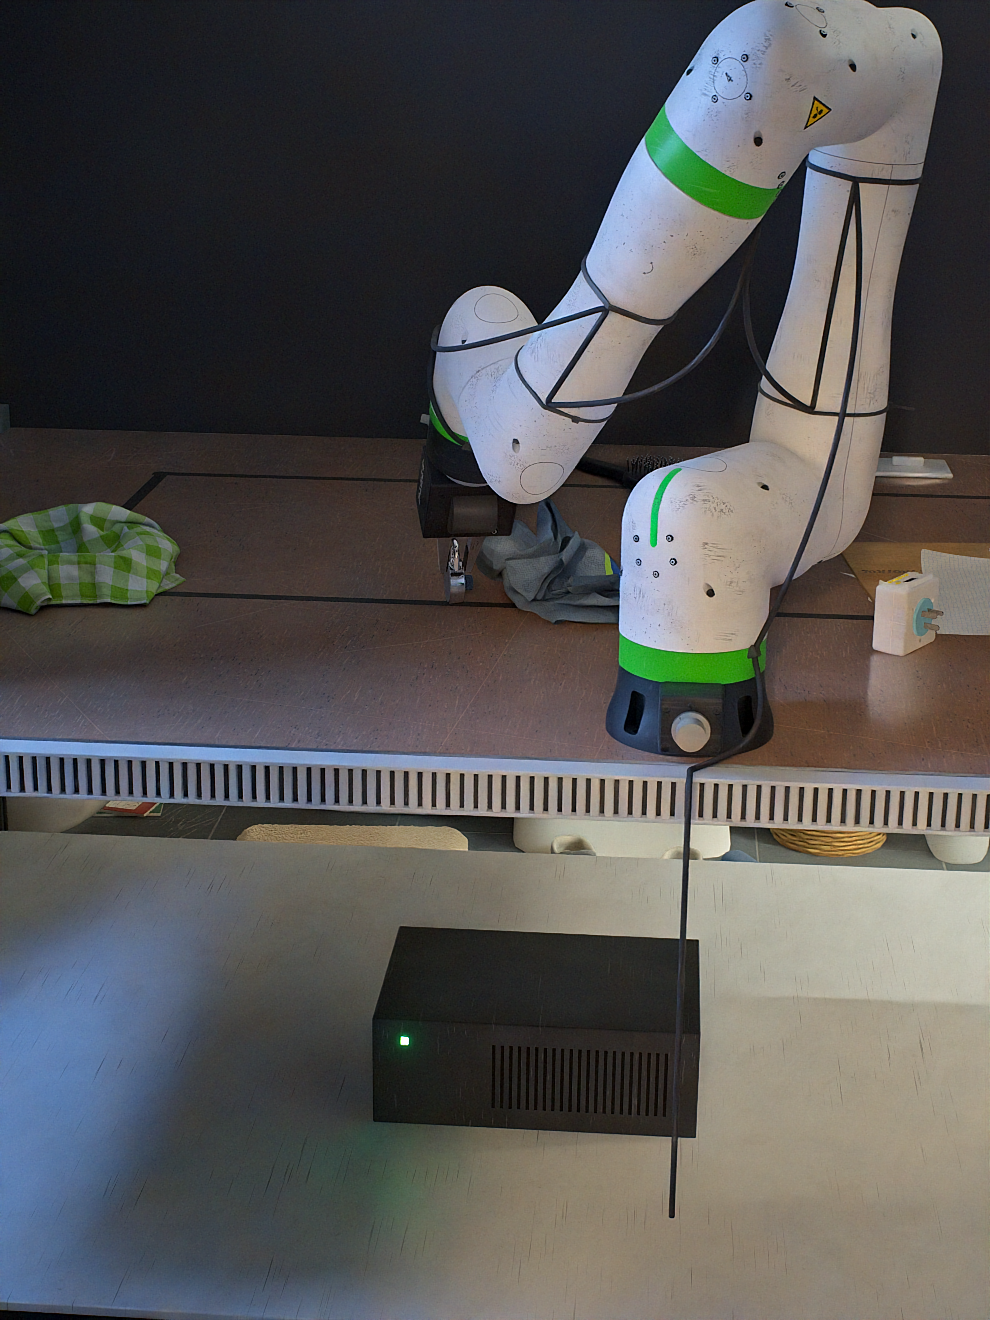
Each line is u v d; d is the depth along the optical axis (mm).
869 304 2003
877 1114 2620
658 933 3094
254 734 2016
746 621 1957
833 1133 2577
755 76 1771
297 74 3075
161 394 3232
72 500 2848
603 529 2737
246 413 3230
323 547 2641
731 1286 2281
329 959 3003
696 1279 2292
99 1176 2469
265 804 1971
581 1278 2291
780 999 2904
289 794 1967
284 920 3120
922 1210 2422
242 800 1976
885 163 1946
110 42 3083
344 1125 2582
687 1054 2529
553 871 3296
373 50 3057
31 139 3133
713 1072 2714
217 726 2035
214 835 4001
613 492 2923
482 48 3044
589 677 2184
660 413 3181
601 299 1931
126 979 2938
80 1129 2566
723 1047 2775
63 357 3227
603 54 3034
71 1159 2503
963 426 3151
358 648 2265
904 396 3145
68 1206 2410
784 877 3285
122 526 2504
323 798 1969
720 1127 2587
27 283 3197
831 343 2010
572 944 2741
